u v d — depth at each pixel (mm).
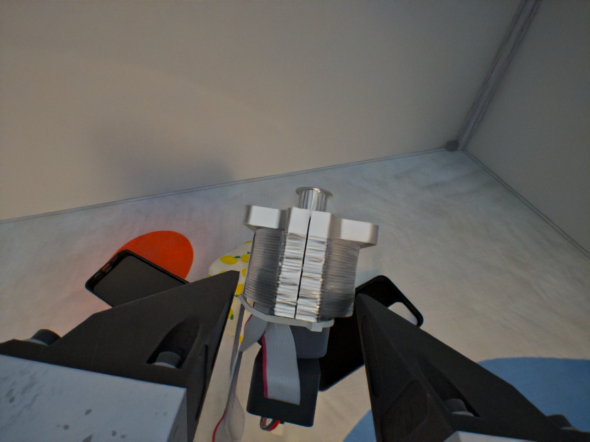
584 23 334
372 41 396
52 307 375
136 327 63
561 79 372
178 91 400
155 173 500
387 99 472
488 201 462
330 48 394
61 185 482
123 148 451
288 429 263
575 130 366
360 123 499
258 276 111
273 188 526
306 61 401
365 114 487
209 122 445
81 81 367
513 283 353
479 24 404
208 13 337
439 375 70
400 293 342
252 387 94
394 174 531
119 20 326
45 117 392
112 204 526
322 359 303
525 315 323
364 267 387
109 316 65
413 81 455
